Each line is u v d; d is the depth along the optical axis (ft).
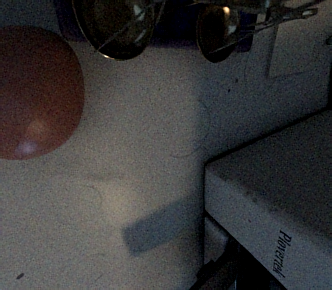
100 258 0.778
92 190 0.660
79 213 0.663
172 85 0.688
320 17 0.972
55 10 0.460
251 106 0.969
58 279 0.708
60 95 0.359
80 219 0.673
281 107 1.117
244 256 0.911
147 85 0.637
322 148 0.937
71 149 0.578
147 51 0.601
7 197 0.537
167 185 0.843
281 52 0.921
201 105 0.792
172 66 0.663
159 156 0.765
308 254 0.583
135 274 0.924
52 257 0.666
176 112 0.737
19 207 0.560
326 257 0.548
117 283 0.878
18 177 0.532
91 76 0.541
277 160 0.872
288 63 0.979
